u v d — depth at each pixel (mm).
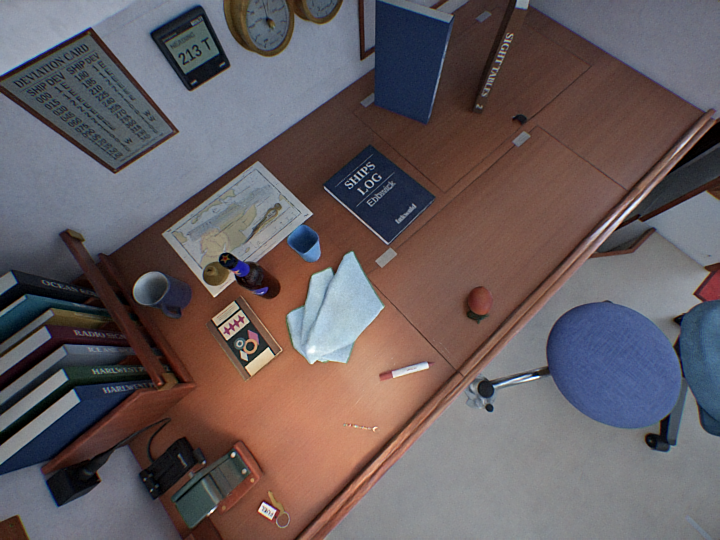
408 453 1352
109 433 520
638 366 865
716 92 811
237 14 545
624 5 834
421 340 678
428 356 667
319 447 618
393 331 686
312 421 633
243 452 596
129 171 642
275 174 820
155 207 751
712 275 1562
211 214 784
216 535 567
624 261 1602
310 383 656
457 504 1290
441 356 667
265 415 638
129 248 762
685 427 1360
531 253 735
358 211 758
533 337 1493
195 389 657
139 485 584
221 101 671
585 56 925
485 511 1280
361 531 1268
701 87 826
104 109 529
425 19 613
